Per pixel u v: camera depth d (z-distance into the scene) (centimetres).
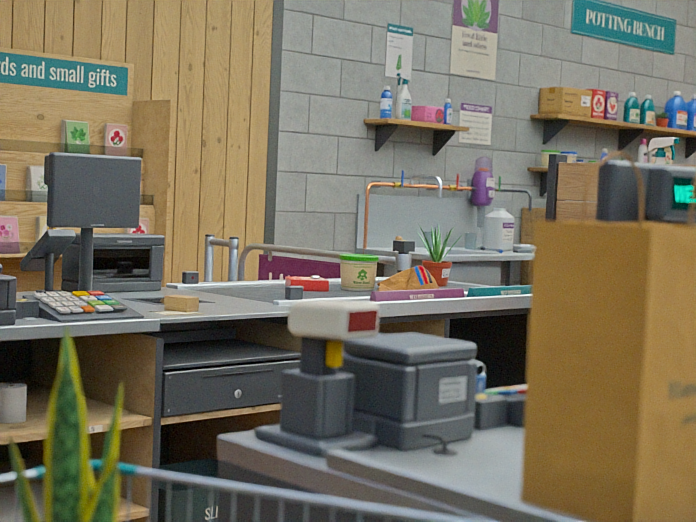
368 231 645.0
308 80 608.7
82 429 108.4
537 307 114.9
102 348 288.4
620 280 108.1
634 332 106.8
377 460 128.0
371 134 643.7
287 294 314.4
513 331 400.4
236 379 287.1
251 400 291.0
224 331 312.1
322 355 142.3
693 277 110.8
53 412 107.4
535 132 745.5
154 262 334.1
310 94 610.4
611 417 108.9
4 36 489.5
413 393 143.2
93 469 133.5
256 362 314.6
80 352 296.2
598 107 766.2
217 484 120.7
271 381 295.1
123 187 285.9
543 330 114.5
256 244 492.7
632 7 810.7
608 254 109.2
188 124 558.0
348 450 140.4
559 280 113.2
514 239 738.9
